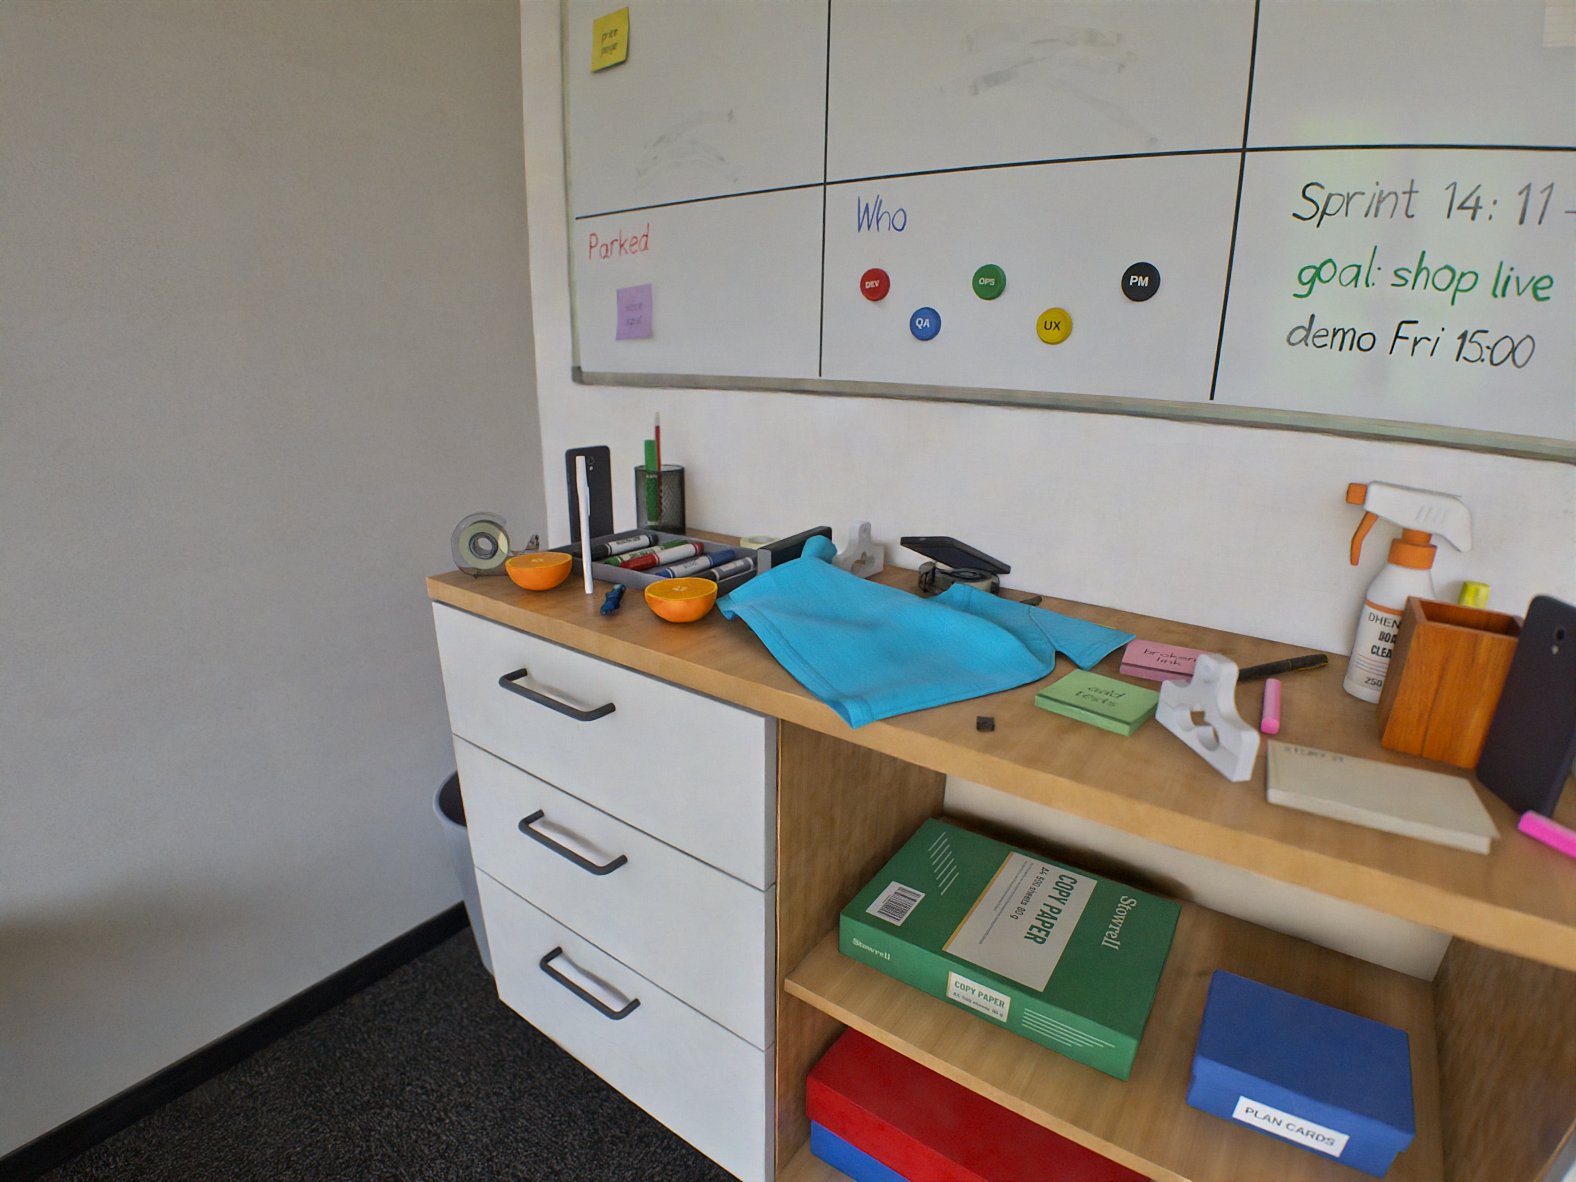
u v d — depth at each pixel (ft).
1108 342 2.502
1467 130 1.792
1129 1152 1.854
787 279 3.140
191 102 2.629
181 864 3.197
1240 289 2.235
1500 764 1.505
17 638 2.553
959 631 2.242
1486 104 1.749
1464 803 1.428
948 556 2.825
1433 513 1.819
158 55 2.491
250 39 2.730
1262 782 1.582
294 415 3.260
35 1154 2.763
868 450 3.190
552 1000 3.261
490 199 3.791
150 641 2.954
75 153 2.370
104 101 2.396
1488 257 1.850
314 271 3.186
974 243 2.666
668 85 3.212
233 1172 2.977
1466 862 1.295
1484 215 1.828
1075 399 2.600
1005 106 2.472
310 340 3.244
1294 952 2.539
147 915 3.100
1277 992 2.120
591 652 2.410
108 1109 3.012
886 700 1.864
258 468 3.182
